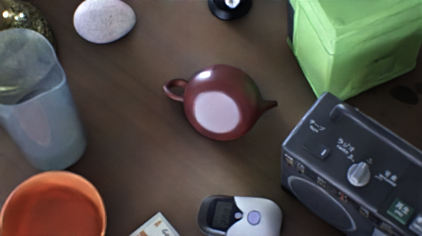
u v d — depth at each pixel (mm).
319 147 969
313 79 1121
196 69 1173
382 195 946
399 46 1064
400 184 950
